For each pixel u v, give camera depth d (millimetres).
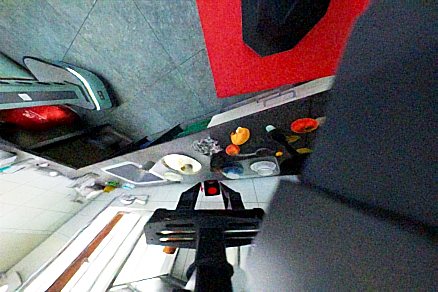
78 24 730
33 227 1024
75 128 1500
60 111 1154
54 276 748
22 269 828
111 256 697
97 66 920
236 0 248
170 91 1013
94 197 1307
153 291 324
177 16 651
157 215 119
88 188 1252
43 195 1124
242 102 964
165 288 349
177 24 676
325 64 315
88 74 863
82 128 1564
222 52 322
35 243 1009
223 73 363
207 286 67
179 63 834
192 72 871
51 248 911
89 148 1565
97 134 1594
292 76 347
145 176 1178
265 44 293
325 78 447
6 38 841
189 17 649
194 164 668
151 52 802
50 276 740
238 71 353
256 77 360
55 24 744
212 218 109
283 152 487
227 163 614
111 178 1110
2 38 844
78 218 1163
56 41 818
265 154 489
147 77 941
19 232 963
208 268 76
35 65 767
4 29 798
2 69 879
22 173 1066
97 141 1329
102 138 1389
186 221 108
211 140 451
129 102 1159
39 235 1038
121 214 1151
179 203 139
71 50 852
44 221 1081
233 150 441
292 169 212
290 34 274
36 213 1059
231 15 266
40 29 774
